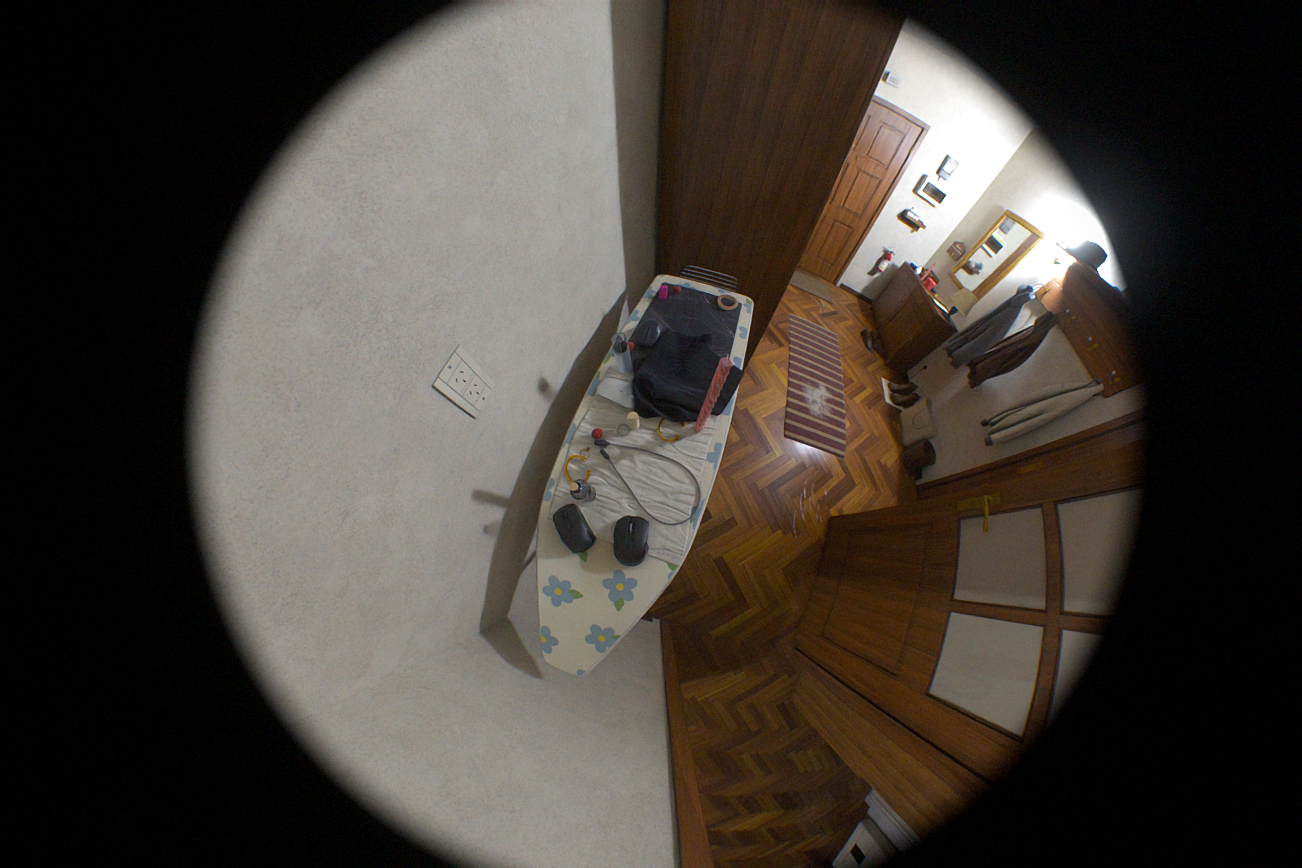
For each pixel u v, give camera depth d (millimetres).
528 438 569
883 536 839
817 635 902
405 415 219
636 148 405
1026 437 531
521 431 530
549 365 561
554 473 519
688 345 644
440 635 290
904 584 596
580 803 106
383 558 189
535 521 708
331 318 89
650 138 421
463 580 381
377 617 158
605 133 287
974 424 949
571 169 290
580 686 409
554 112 170
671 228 784
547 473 722
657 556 469
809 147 346
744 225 684
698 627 1108
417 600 246
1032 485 232
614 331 880
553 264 411
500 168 177
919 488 1386
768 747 734
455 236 187
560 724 259
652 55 184
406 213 112
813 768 601
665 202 678
